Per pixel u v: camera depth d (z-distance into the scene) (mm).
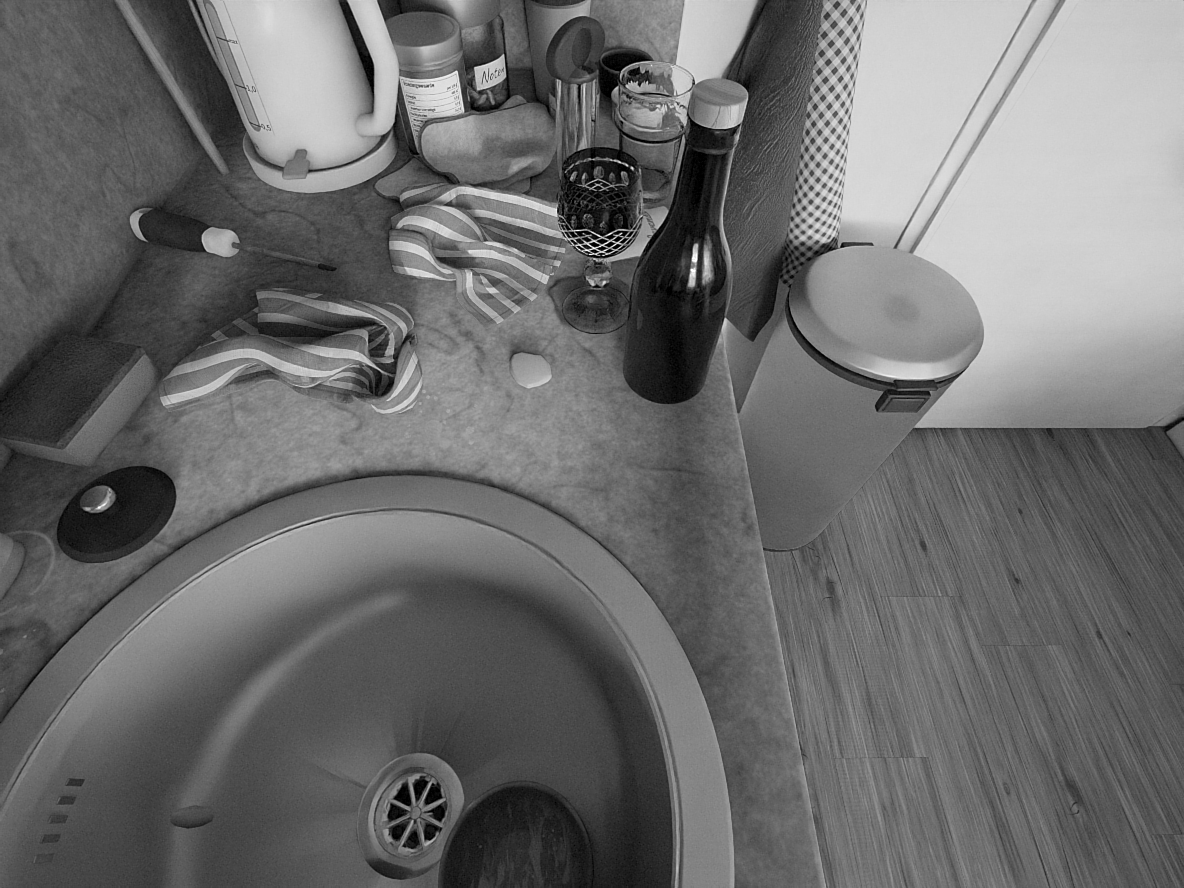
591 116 562
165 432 466
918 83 842
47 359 457
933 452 1541
